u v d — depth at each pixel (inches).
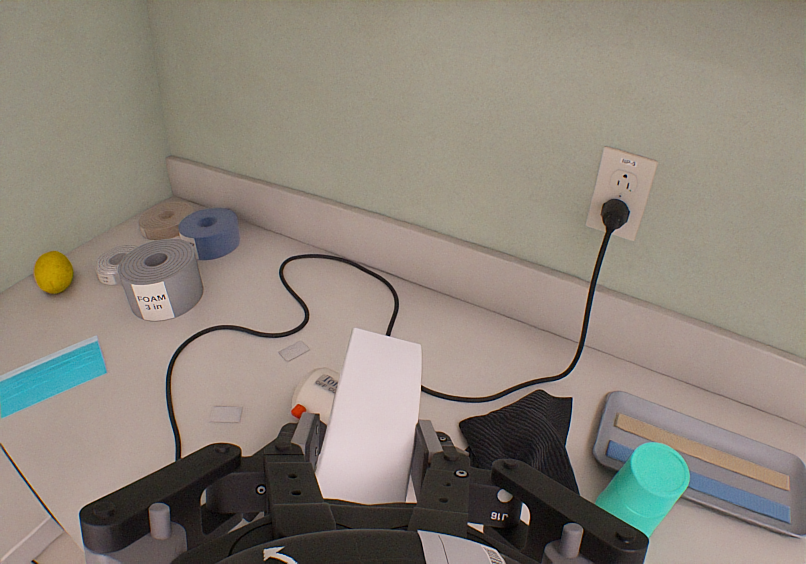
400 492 6.30
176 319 28.15
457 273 29.29
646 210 21.76
